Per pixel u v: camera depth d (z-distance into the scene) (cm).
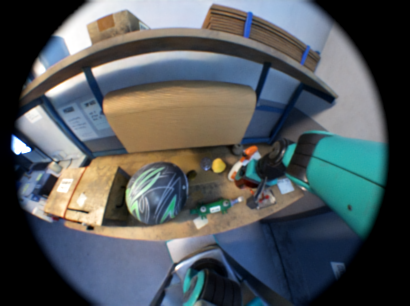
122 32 9.0
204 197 49.2
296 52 13.7
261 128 72.1
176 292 26.0
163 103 25.9
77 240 56.7
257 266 65.9
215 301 7.0
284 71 28.7
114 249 67.4
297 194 48.2
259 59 23.1
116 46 10.0
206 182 55.2
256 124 68.0
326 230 33.3
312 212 42.9
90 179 31.1
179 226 38.4
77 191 25.8
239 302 6.7
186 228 38.0
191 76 38.4
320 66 27.9
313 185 6.2
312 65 15.2
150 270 61.2
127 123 27.6
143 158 64.2
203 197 49.1
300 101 50.4
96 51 8.8
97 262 49.8
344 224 22.6
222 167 54.8
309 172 6.9
